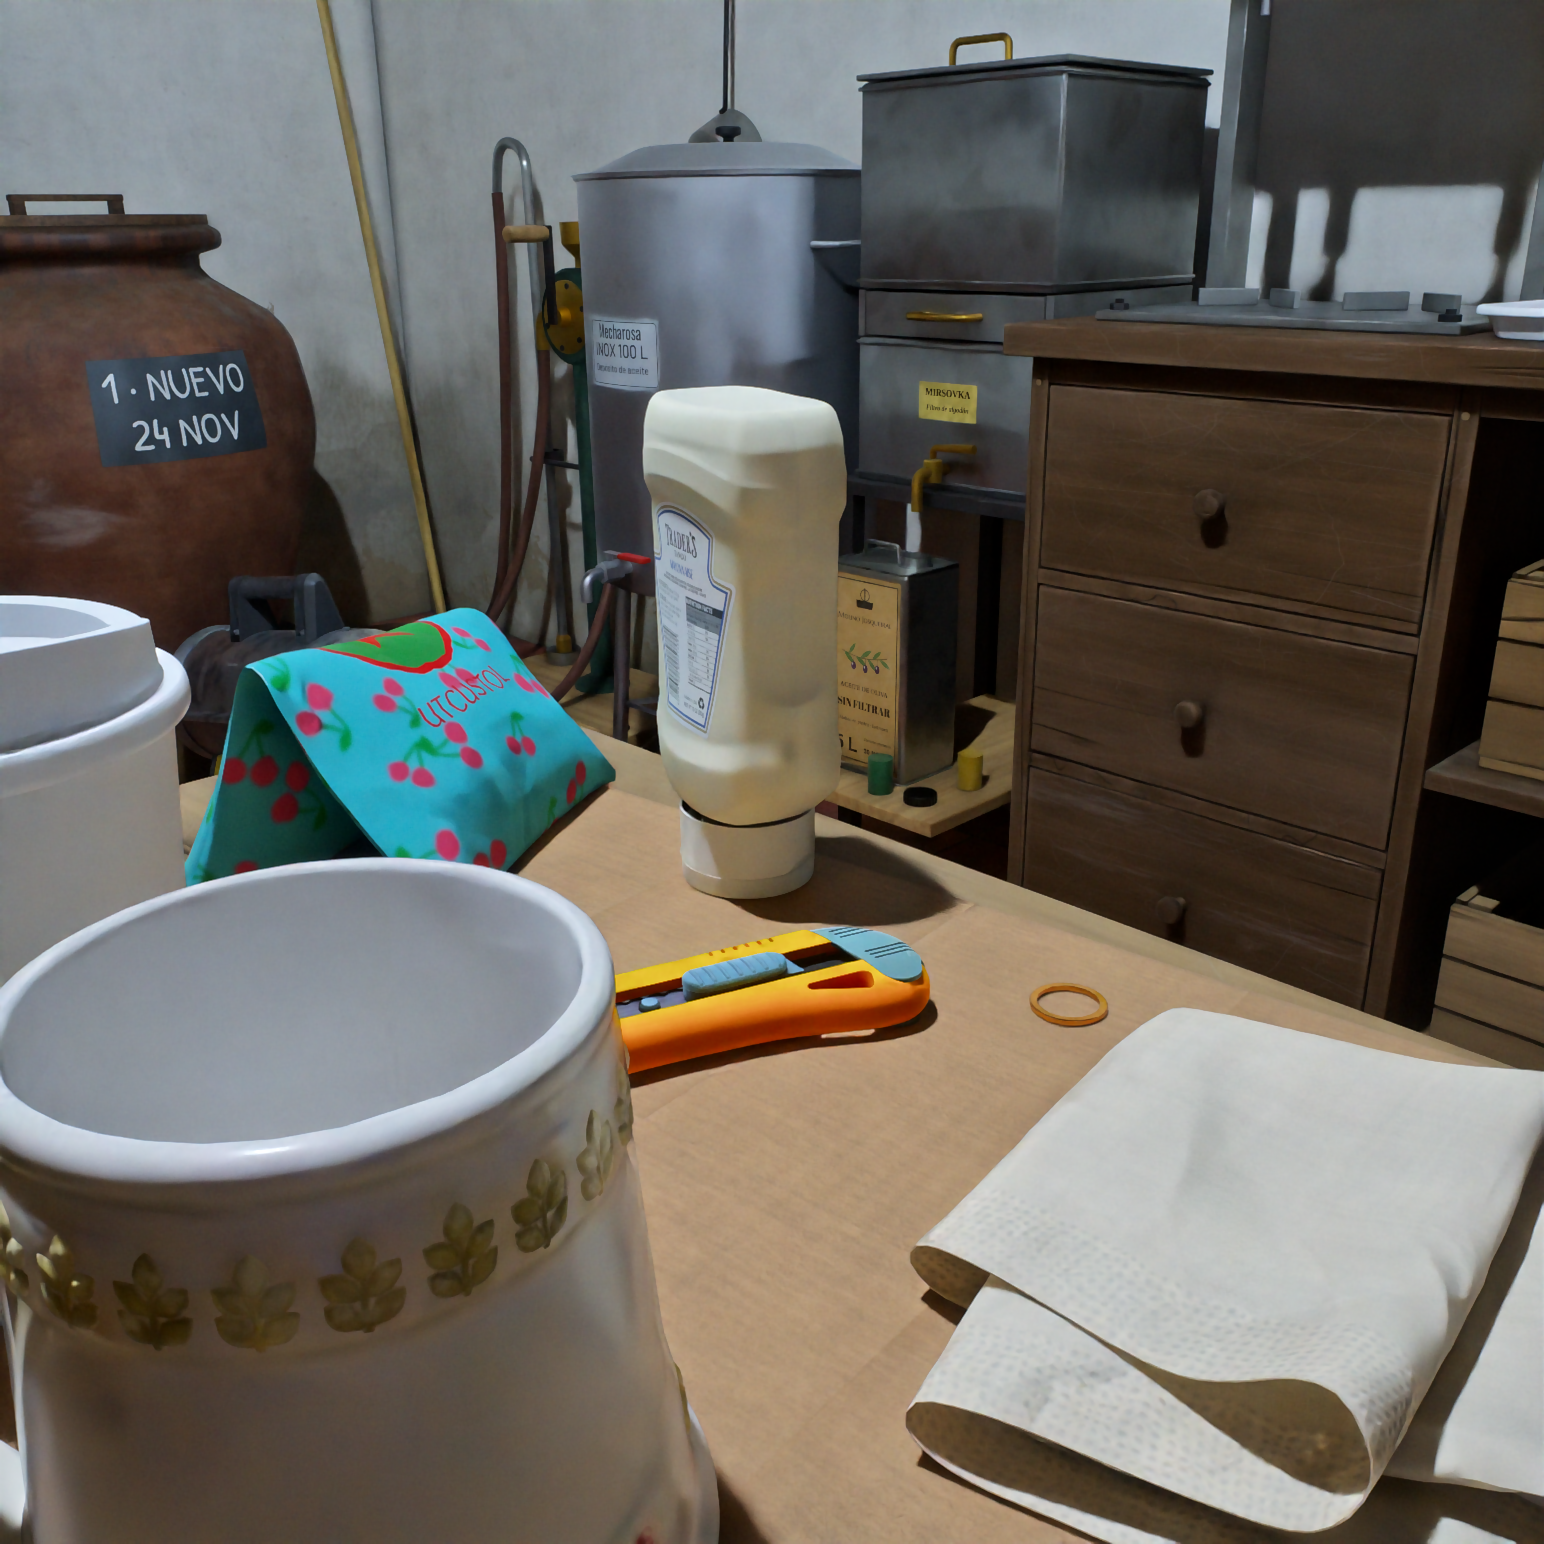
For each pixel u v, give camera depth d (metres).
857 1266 0.285
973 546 2.550
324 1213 0.157
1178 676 1.655
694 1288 0.280
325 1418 0.164
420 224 3.495
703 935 0.418
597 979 0.189
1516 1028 1.527
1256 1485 0.222
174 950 0.215
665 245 2.076
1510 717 1.452
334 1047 0.235
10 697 0.234
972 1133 0.326
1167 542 1.621
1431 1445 0.225
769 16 2.569
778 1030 0.357
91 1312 0.161
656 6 2.757
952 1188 0.308
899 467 2.067
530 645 3.588
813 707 0.409
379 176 3.523
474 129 3.252
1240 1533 0.225
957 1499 0.233
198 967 0.219
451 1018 0.233
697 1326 0.270
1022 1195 0.273
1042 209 1.797
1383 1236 0.252
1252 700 1.596
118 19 3.040
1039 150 1.779
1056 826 1.838
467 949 0.226
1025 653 1.802
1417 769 1.483
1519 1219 0.272
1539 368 1.284
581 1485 0.187
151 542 2.548
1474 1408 0.231
